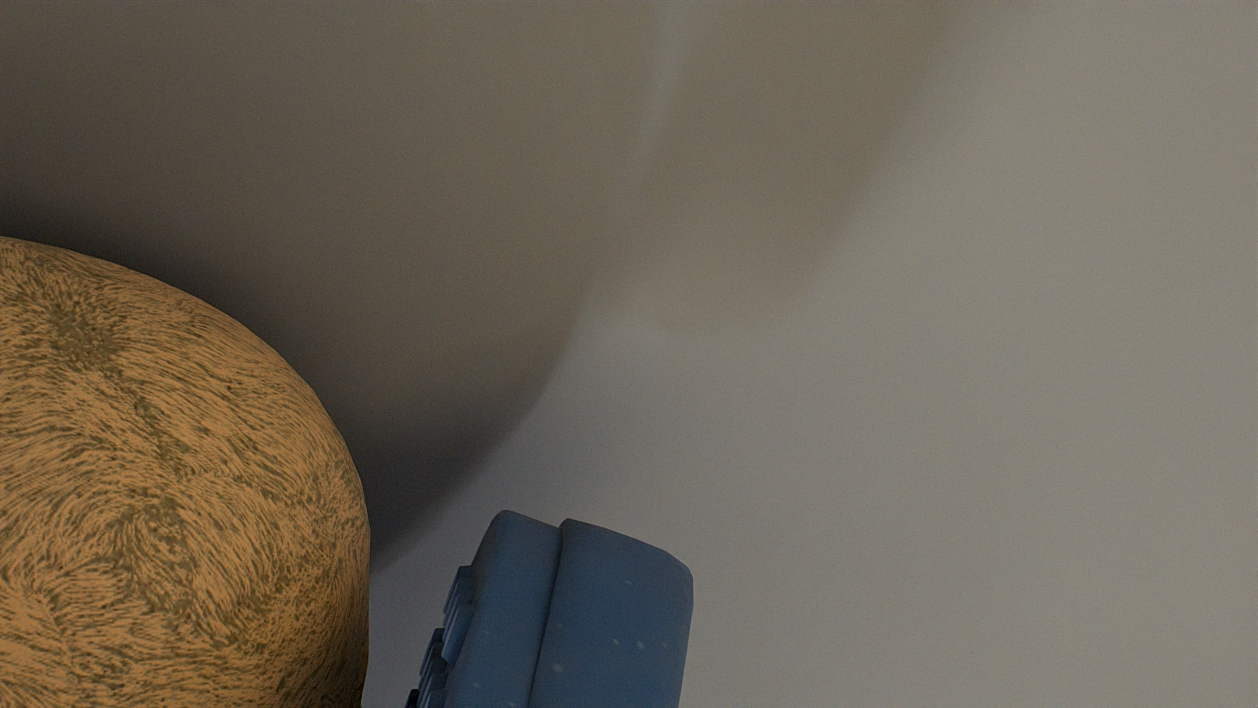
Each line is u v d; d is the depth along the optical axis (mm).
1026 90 162
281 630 132
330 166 156
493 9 154
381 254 158
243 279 157
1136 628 177
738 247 162
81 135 152
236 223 156
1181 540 175
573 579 129
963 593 173
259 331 158
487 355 162
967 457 170
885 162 162
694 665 171
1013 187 164
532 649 124
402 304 159
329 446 139
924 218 164
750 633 171
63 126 152
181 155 154
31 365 128
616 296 162
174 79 152
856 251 164
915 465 169
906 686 175
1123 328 169
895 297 165
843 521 170
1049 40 161
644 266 161
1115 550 174
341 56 154
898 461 169
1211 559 176
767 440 167
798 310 164
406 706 143
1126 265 167
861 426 168
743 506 168
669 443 166
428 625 167
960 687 176
